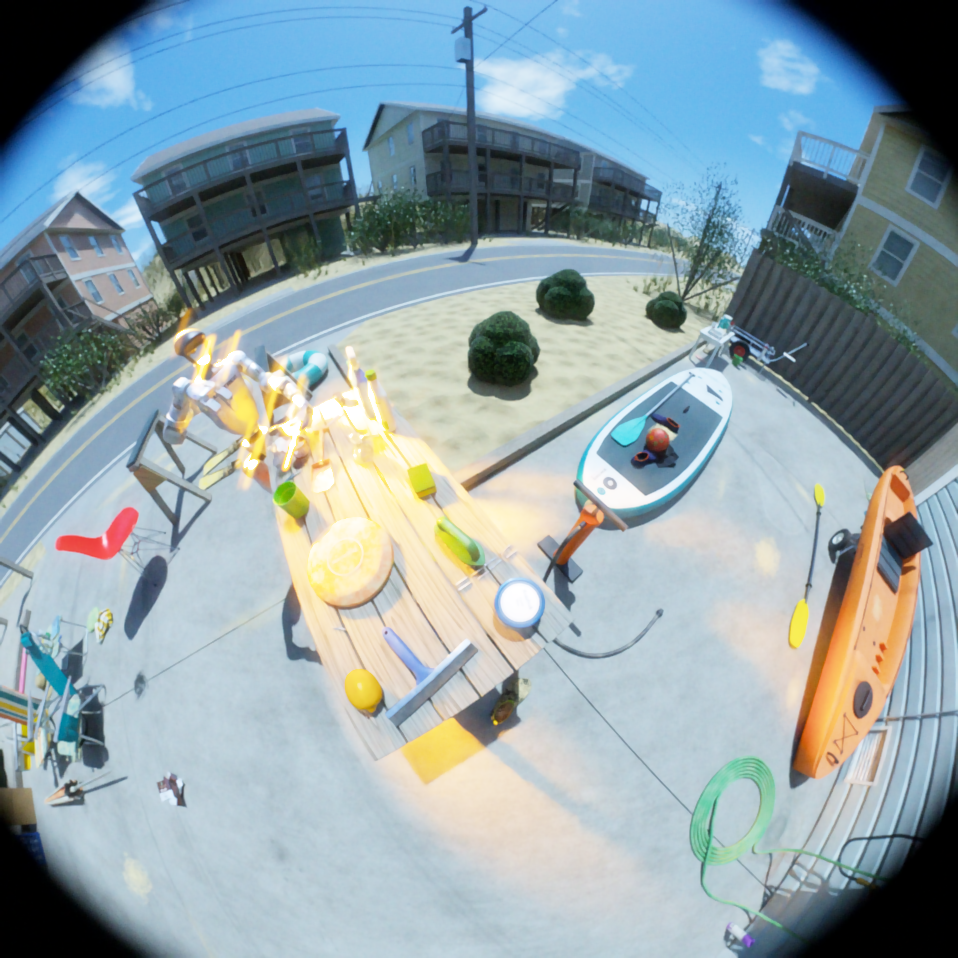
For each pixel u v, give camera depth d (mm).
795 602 1055
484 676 488
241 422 882
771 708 730
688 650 1055
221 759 694
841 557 1136
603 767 781
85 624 897
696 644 1064
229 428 844
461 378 2505
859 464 1763
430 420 2147
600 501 930
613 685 1016
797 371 2612
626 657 1090
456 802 730
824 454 1878
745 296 2804
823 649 804
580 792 721
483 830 640
